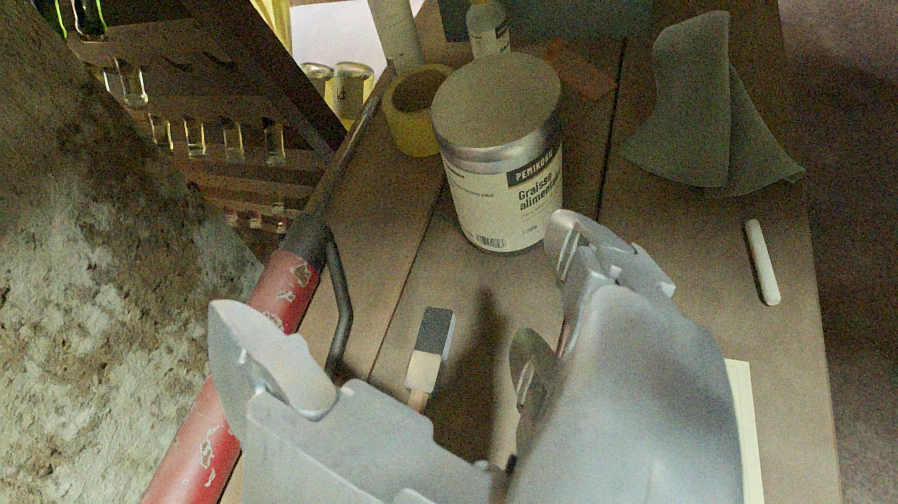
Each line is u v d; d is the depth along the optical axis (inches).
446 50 25.11
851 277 47.26
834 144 56.72
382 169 20.83
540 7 22.12
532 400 6.59
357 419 3.50
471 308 15.55
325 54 105.64
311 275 16.71
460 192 14.61
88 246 12.99
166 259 15.39
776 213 14.52
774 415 11.45
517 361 7.92
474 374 14.21
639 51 20.78
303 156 30.80
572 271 5.90
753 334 12.66
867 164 53.99
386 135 22.18
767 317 12.82
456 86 14.38
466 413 13.59
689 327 3.80
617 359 3.21
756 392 11.85
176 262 15.76
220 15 19.73
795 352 12.13
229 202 46.97
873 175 53.00
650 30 21.43
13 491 11.96
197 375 17.18
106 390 14.04
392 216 18.97
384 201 19.60
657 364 3.21
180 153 37.59
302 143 29.62
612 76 20.31
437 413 13.82
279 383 3.59
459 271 16.54
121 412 14.59
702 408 2.93
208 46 22.07
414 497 3.07
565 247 6.83
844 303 46.03
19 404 11.90
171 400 16.28
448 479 3.24
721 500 2.51
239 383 3.86
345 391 3.93
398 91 20.99
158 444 16.04
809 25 69.67
